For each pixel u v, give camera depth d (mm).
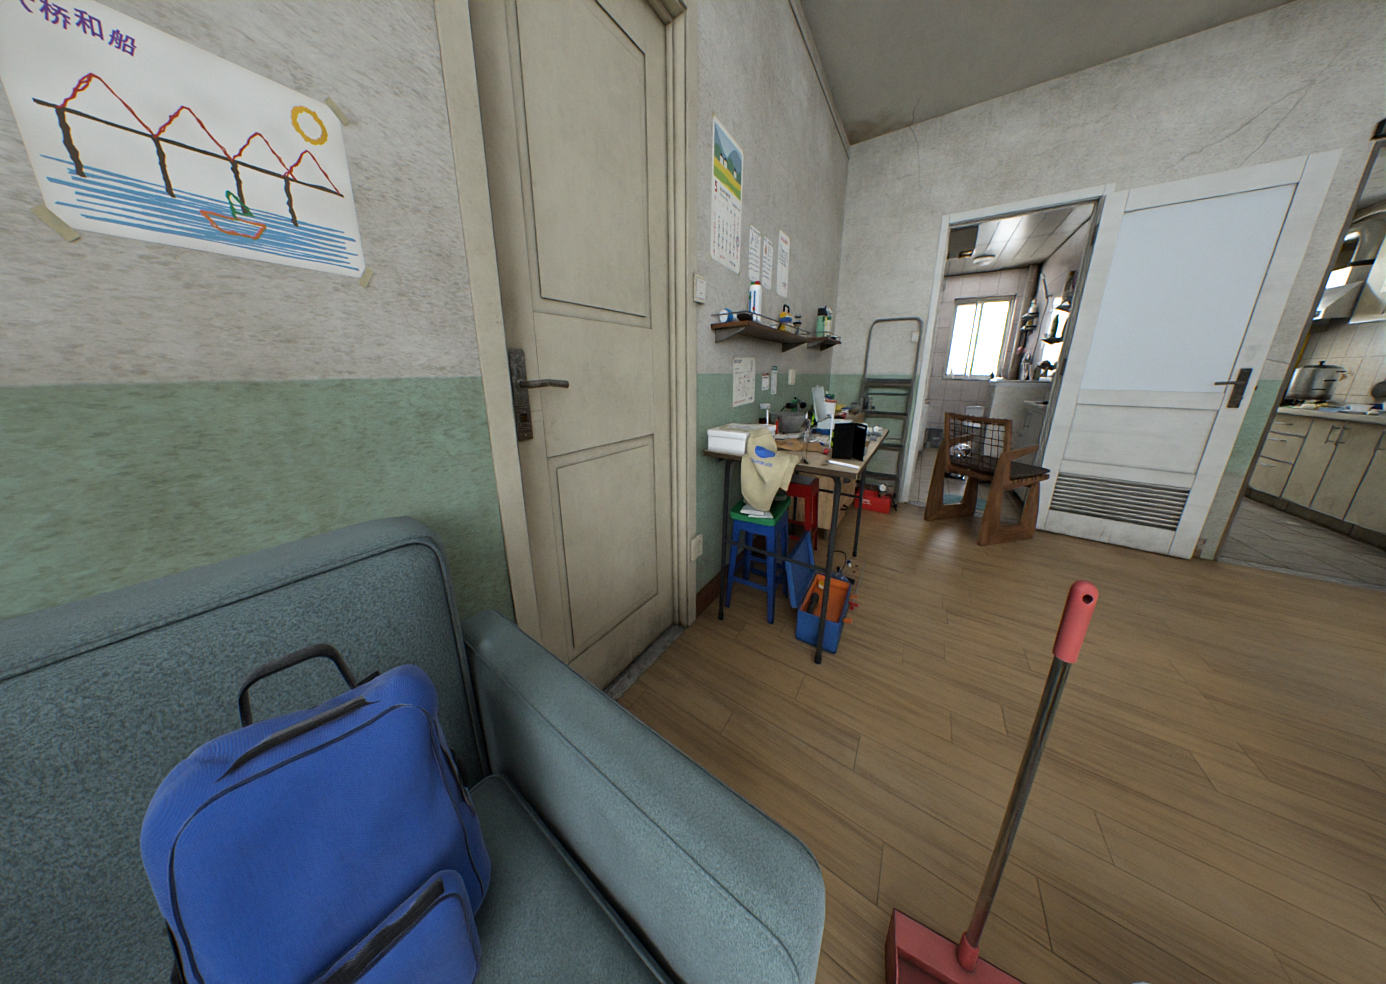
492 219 781
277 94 505
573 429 1141
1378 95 1767
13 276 372
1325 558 2431
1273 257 1984
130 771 366
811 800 1061
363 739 343
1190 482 2337
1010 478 2537
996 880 605
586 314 1128
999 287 5470
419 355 703
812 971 357
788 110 1988
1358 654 1577
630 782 483
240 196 491
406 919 343
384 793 354
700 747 1220
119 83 406
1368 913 807
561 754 547
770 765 1161
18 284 375
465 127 702
